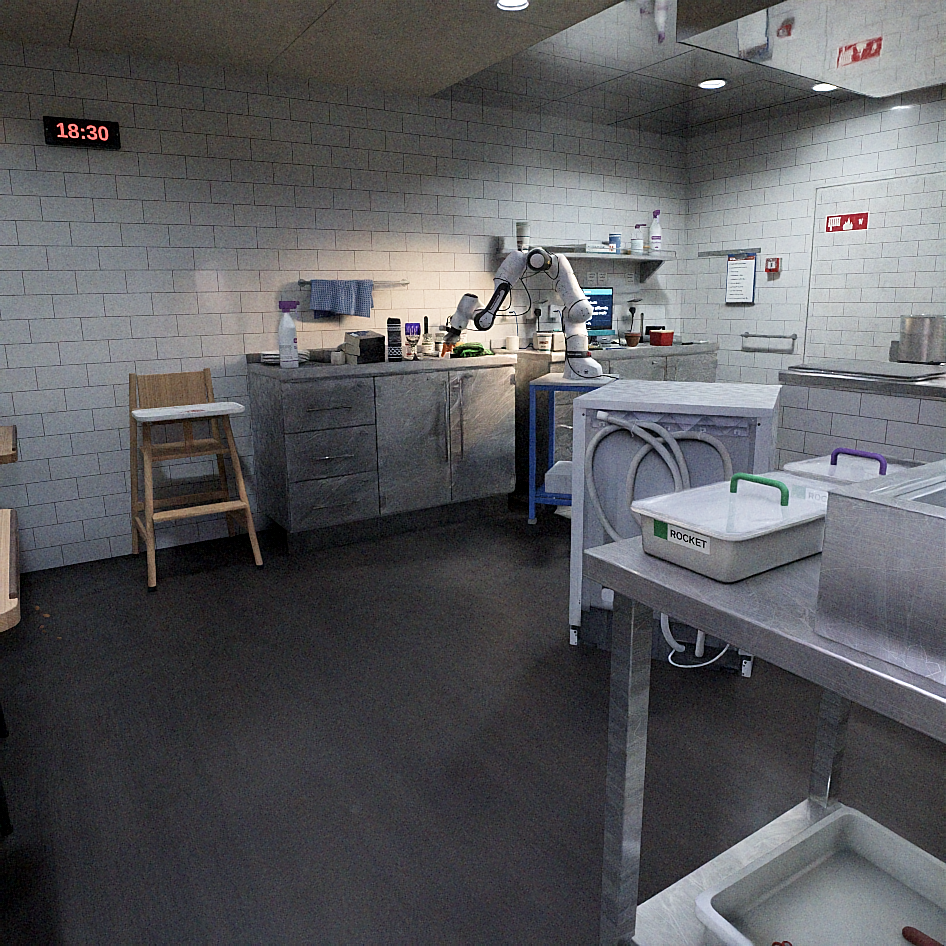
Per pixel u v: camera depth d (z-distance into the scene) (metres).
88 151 3.106
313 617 2.779
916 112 3.718
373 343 3.493
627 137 4.708
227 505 3.192
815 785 1.370
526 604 2.873
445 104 3.975
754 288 4.715
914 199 3.790
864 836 1.219
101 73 3.075
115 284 3.264
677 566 0.902
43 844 1.592
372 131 3.781
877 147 3.917
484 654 2.469
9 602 1.113
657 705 2.137
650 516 0.907
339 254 3.809
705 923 1.041
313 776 1.835
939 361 2.829
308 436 3.331
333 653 2.490
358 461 3.491
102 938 1.348
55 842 1.599
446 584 3.089
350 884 1.484
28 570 3.281
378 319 3.998
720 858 1.240
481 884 1.481
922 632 0.621
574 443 2.355
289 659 2.450
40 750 1.942
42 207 3.053
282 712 2.129
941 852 1.526
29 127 2.972
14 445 2.362
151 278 3.341
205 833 1.632
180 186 3.334
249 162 3.479
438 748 1.948
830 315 4.290
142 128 3.203
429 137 3.960
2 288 3.029
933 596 0.609
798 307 4.465
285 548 3.571
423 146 3.951
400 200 3.938
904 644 0.636
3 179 2.958
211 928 1.374
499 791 1.770
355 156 3.757
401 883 1.486
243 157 3.460
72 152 3.074
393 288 4.012
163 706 2.163
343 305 3.783
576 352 3.592
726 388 2.547
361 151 3.769
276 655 2.479
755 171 4.585
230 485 3.722
